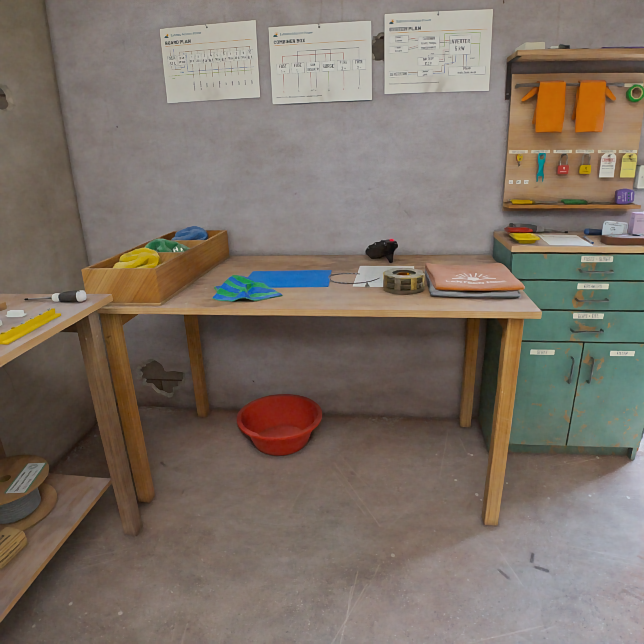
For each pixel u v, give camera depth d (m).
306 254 2.148
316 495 1.848
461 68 1.811
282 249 2.156
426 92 1.861
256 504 1.810
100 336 1.448
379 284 1.656
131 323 2.383
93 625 1.334
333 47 1.844
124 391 1.664
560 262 1.708
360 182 2.011
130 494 1.625
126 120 2.045
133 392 1.704
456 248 2.052
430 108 1.878
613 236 1.688
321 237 2.114
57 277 2.078
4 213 1.762
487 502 1.627
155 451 2.152
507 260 1.786
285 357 2.337
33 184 1.912
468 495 1.814
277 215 2.106
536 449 2.033
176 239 1.980
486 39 1.765
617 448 1.983
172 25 1.891
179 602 1.409
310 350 2.306
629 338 1.768
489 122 1.867
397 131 1.924
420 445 2.135
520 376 1.876
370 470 1.981
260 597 1.422
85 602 1.408
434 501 1.791
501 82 1.813
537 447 2.029
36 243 1.941
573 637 1.250
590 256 1.686
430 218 2.024
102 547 1.618
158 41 1.918
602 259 1.684
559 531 1.618
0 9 1.685
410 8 1.767
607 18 1.688
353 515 1.739
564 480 1.866
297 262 2.013
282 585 1.461
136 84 1.988
